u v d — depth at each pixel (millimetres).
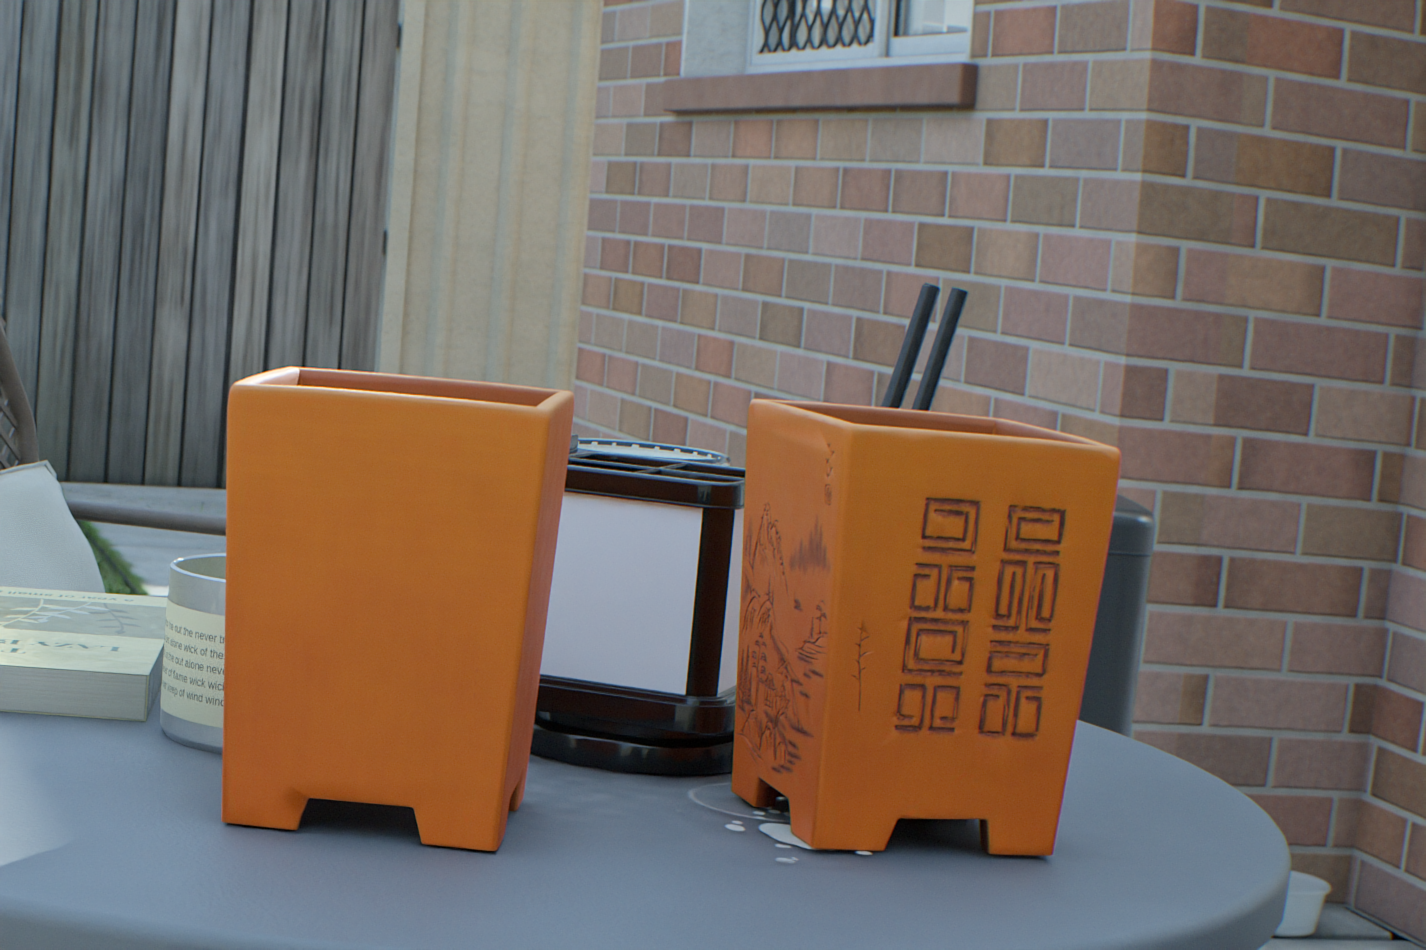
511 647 867
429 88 8291
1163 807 1038
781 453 939
